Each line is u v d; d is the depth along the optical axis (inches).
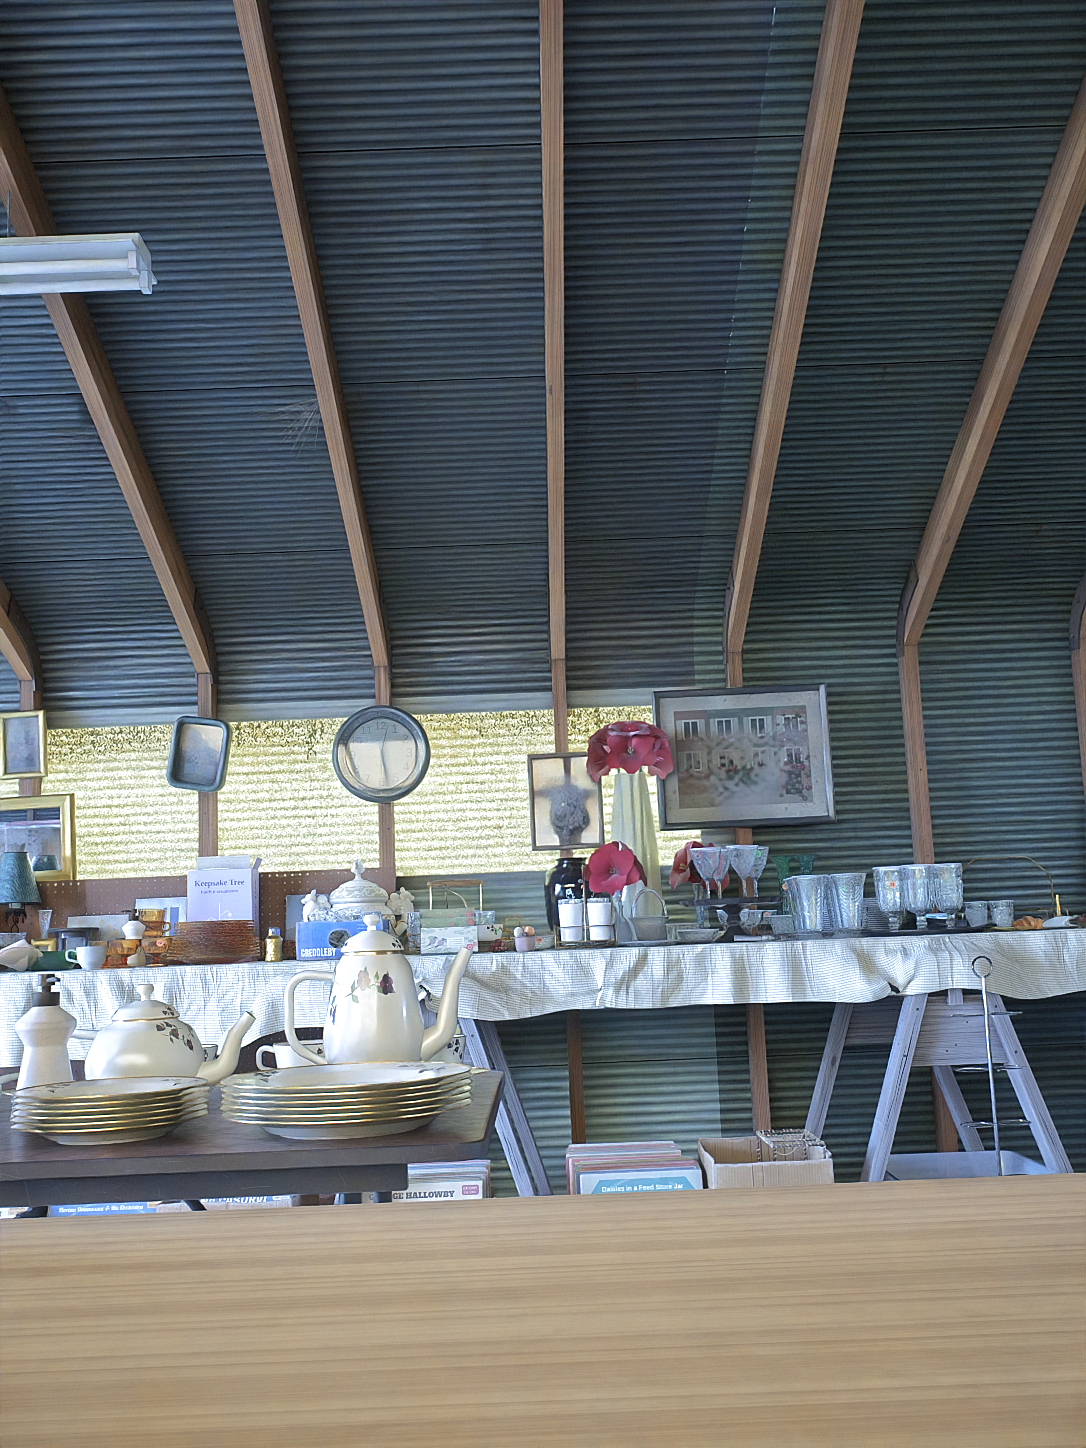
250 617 188.43
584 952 149.33
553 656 188.68
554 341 140.33
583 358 150.07
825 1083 175.37
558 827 185.73
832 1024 178.79
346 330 145.31
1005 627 192.95
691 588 186.88
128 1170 52.50
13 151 121.90
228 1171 54.94
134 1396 8.82
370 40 117.94
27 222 125.70
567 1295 10.87
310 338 138.73
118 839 189.45
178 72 119.80
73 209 131.12
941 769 191.20
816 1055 185.41
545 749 191.47
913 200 133.98
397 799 185.47
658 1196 14.84
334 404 146.65
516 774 190.76
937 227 136.99
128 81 120.11
